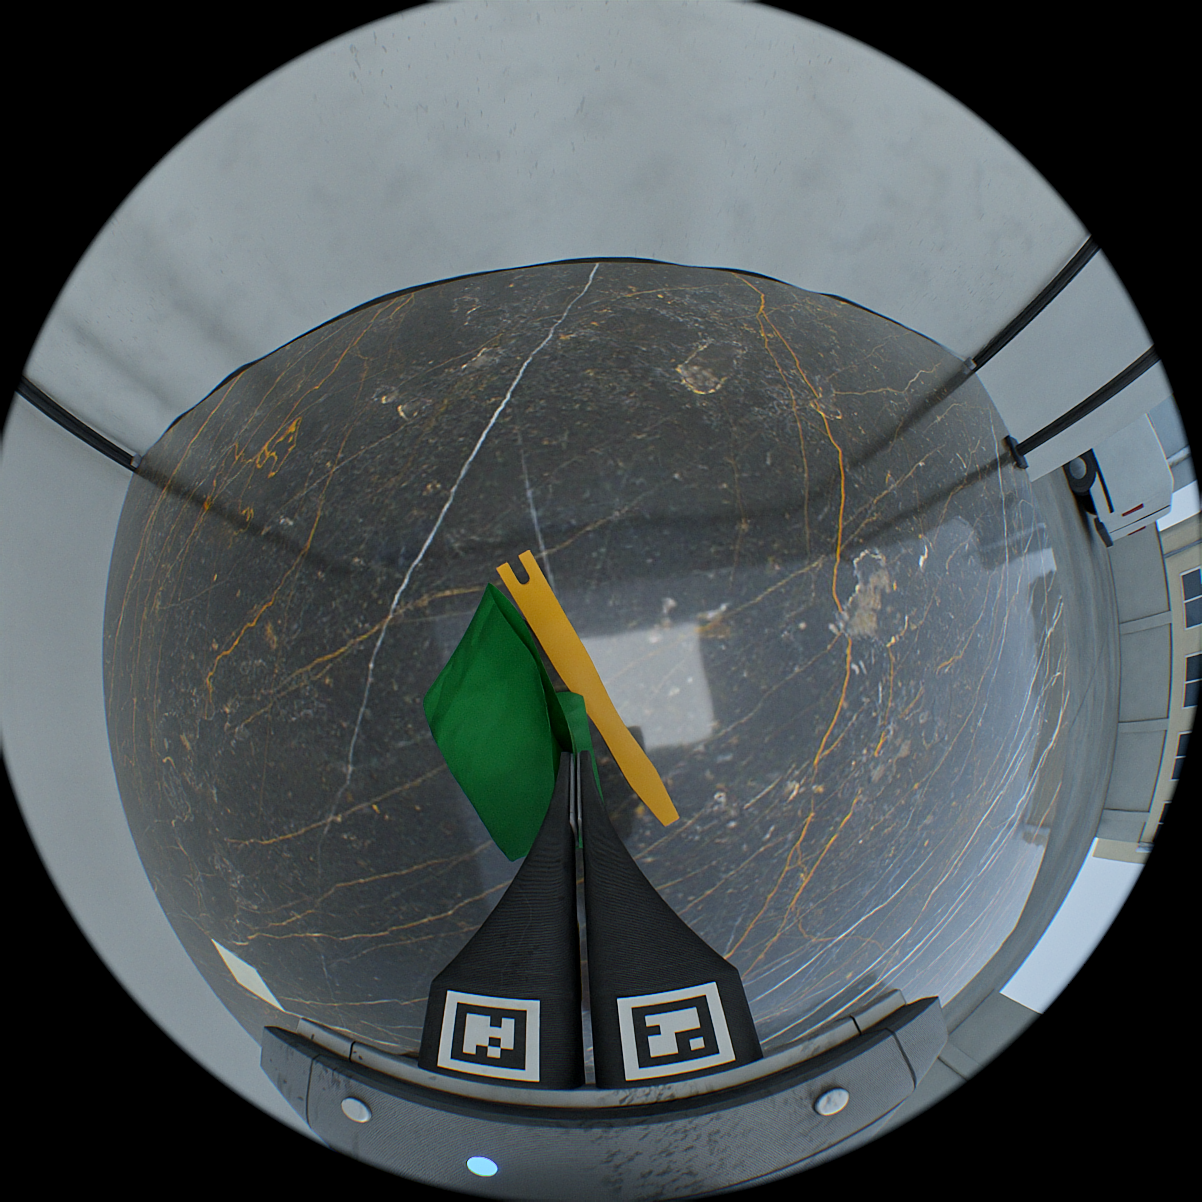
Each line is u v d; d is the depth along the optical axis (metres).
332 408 0.225
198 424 0.227
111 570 0.179
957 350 0.315
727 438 0.227
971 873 0.152
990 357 0.264
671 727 0.188
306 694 0.181
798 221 0.196
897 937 0.143
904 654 0.201
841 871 0.167
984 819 0.167
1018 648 0.208
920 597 0.211
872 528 0.220
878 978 0.129
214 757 0.161
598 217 0.224
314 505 0.207
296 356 0.242
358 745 0.177
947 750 0.186
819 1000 0.130
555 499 0.212
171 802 0.138
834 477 0.227
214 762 0.160
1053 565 0.243
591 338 0.243
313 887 0.148
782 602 0.205
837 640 0.202
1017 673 0.202
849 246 0.208
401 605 0.196
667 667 0.195
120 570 0.182
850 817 0.177
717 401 0.234
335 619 0.192
